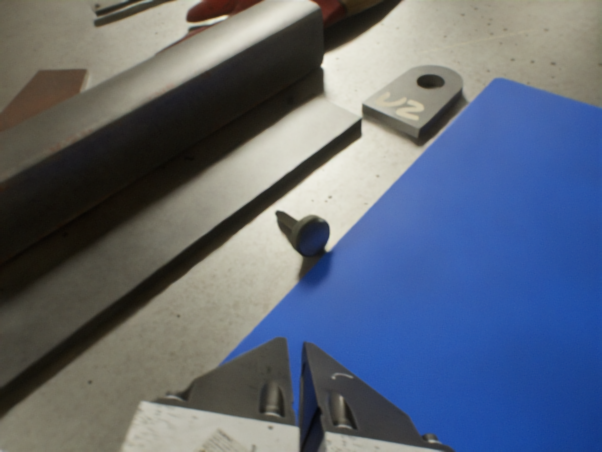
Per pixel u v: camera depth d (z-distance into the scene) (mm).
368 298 250
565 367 214
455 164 312
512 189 291
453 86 362
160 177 342
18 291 271
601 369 212
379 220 286
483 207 284
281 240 289
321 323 243
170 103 320
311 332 240
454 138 330
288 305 252
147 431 99
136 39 499
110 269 275
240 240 292
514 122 335
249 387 128
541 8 450
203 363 239
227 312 258
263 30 355
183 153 358
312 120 352
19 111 414
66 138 286
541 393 208
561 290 241
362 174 321
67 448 218
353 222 292
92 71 461
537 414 202
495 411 205
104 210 324
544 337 225
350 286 256
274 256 281
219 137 367
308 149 330
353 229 283
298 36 373
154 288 274
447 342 229
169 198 311
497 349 223
